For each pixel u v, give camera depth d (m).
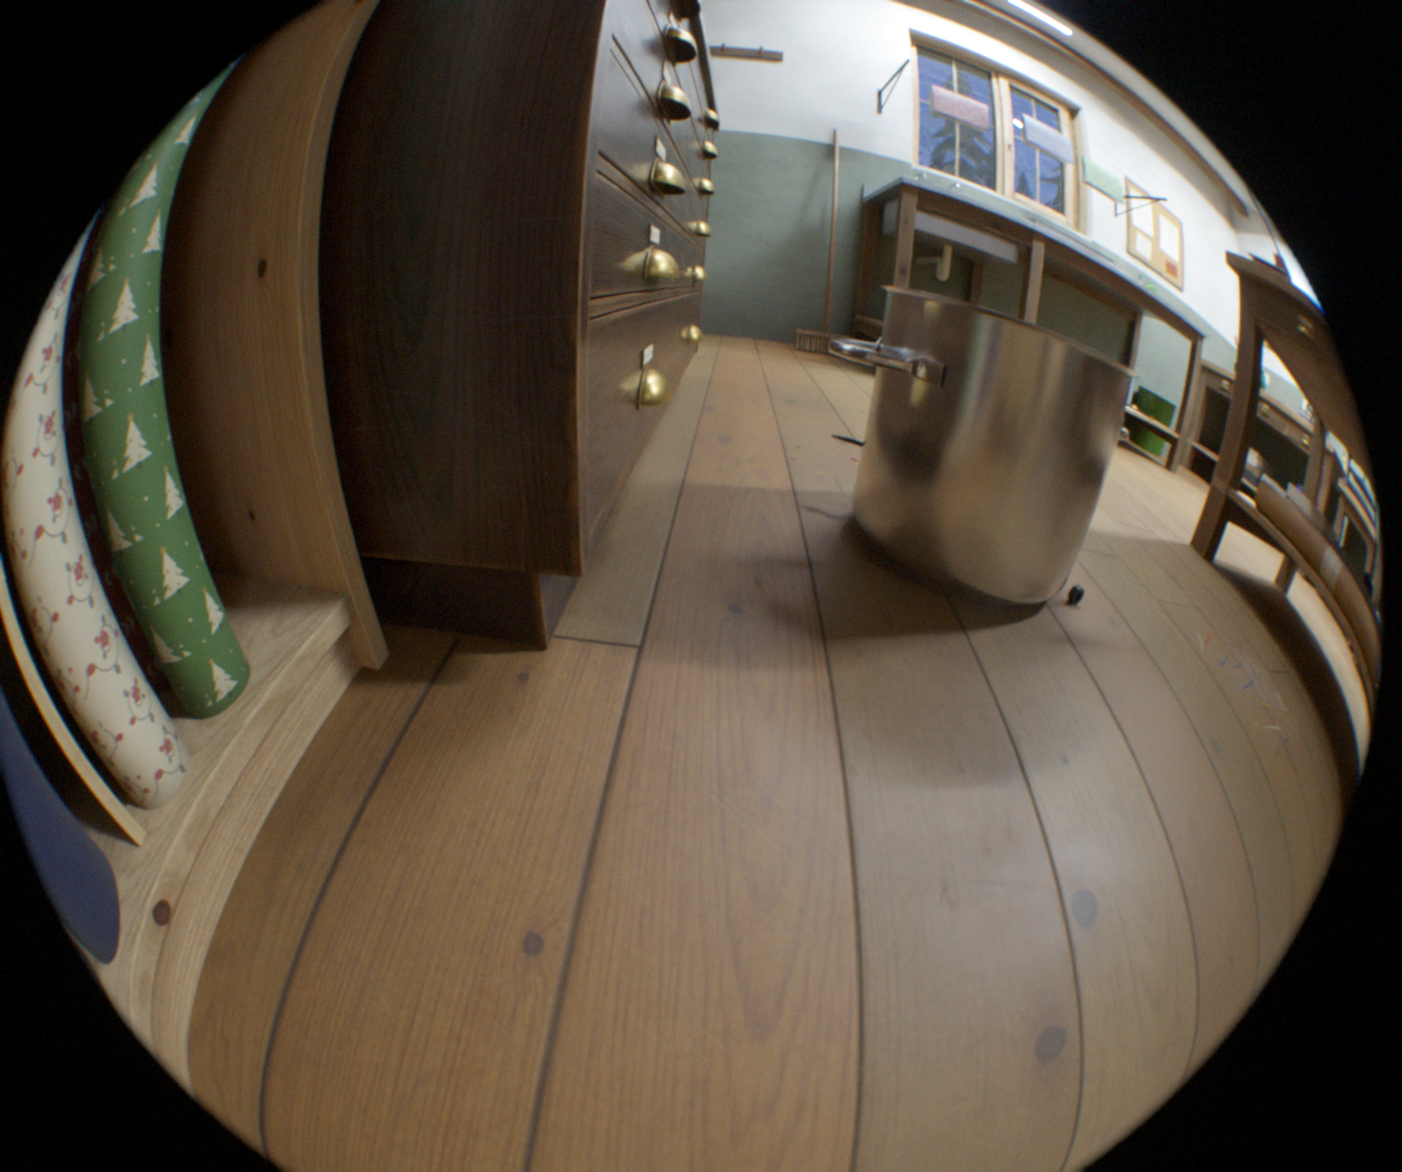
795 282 2.183
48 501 0.070
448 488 0.326
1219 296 1.369
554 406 0.289
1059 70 0.801
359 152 0.180
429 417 0.296
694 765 0.344
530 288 0.247
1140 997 0.142
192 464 0.283
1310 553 0.369
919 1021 0.187
